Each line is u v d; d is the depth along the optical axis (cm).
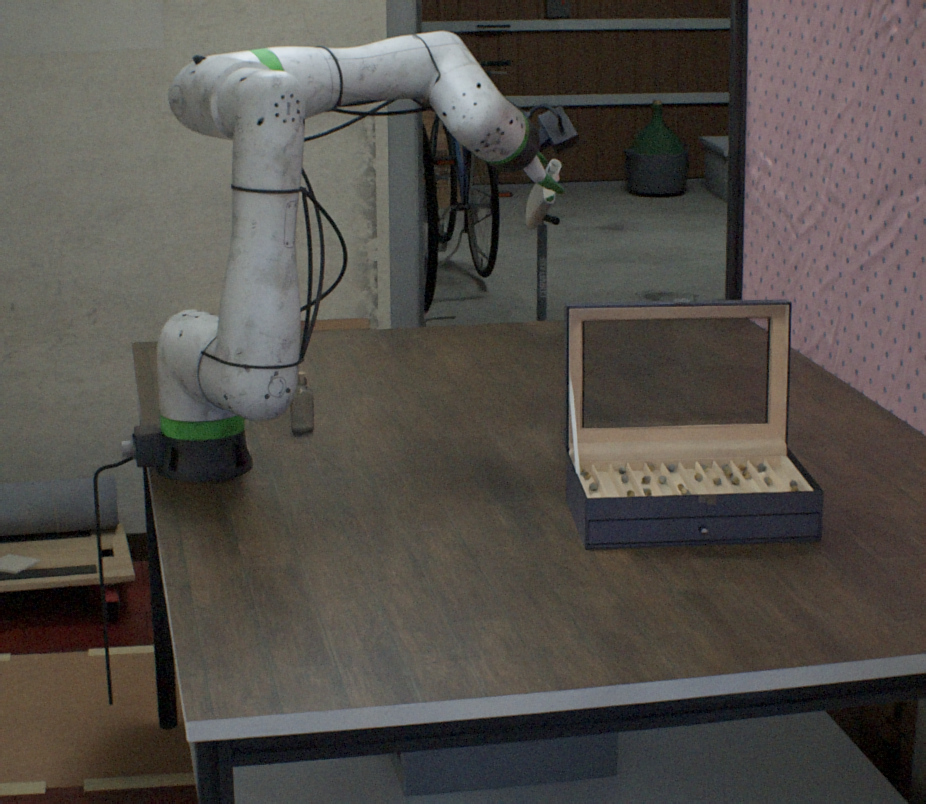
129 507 507.8
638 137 1086.4
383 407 340.2
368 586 254.5
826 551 265.8
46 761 392.3
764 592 250.9
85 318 491.9
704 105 1144.0
